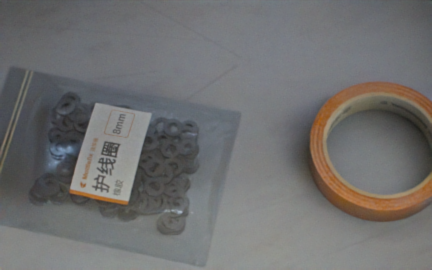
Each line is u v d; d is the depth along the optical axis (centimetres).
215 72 81.2
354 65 81.4
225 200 77.2
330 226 76.4
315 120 77.4
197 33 82.5
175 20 82.9
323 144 76.6
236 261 75.4
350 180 77.8
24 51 81.8
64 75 81.1
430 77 81.0
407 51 81.8
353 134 79.2
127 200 75.0
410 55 81.7
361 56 81.7
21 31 82.5
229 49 81.9
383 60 81.5
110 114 77.5
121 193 75.2
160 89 80.6
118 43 82.1
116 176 75.6
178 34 82.4
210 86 80.7
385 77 81.0
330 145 78.8
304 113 79.8
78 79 80.9
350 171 78.0
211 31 82.5
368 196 75.1
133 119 77.3
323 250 75.7
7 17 83.0
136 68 81.3
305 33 82.4
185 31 82.5
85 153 76.0
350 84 80.8
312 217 76.7
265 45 82.0
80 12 83.2
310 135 76.9
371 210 75.0
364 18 83.0
